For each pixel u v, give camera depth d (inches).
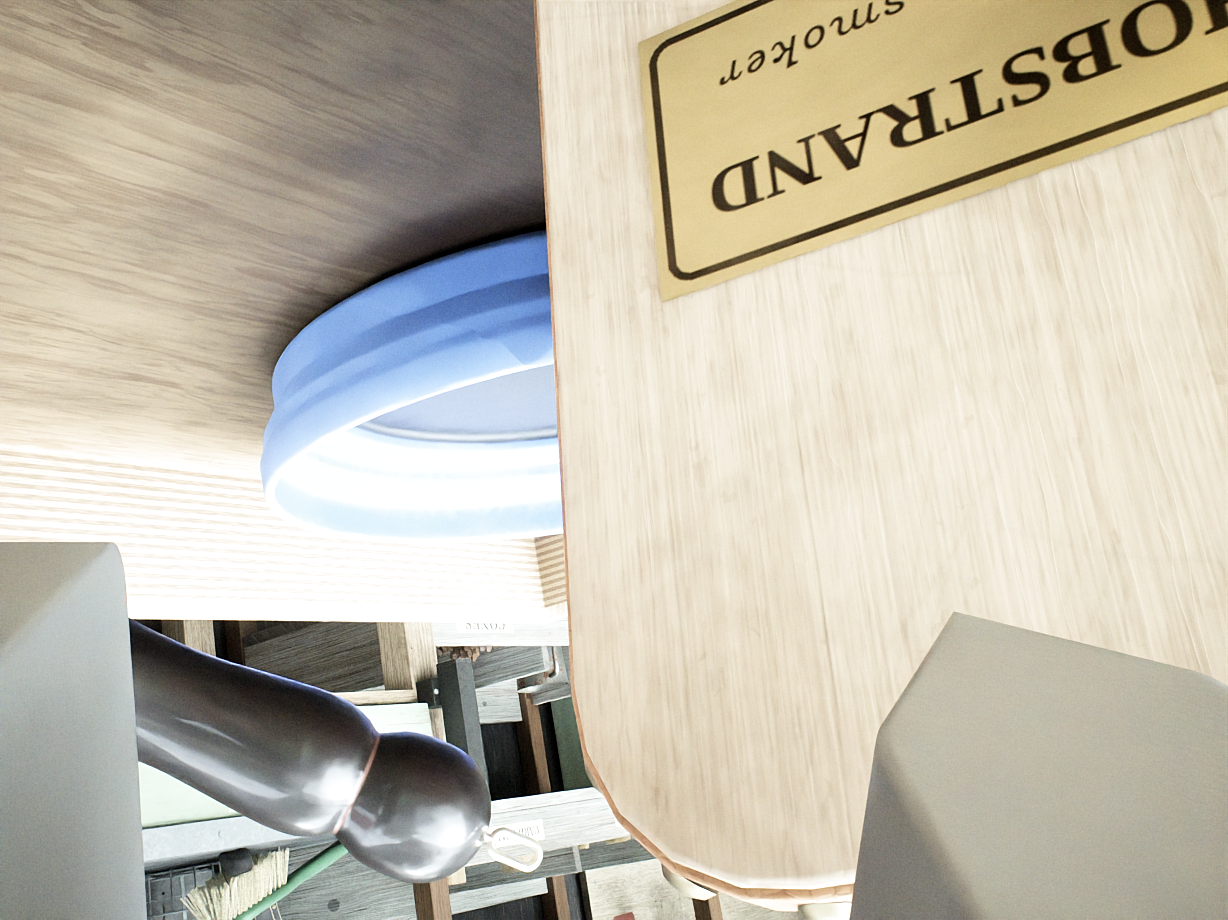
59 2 8.47
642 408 5.94
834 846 4.89
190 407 15.52
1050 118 5.50
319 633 96.26
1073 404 5.06
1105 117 5.40
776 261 5.87
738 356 5.81
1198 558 4.67
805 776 5.03
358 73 9.64
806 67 6.17
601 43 6.84
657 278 6.16
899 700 2.63
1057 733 2.58
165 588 16.78
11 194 10.51
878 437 5.37
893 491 5.26
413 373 12.14
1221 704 2.90
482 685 107.33
